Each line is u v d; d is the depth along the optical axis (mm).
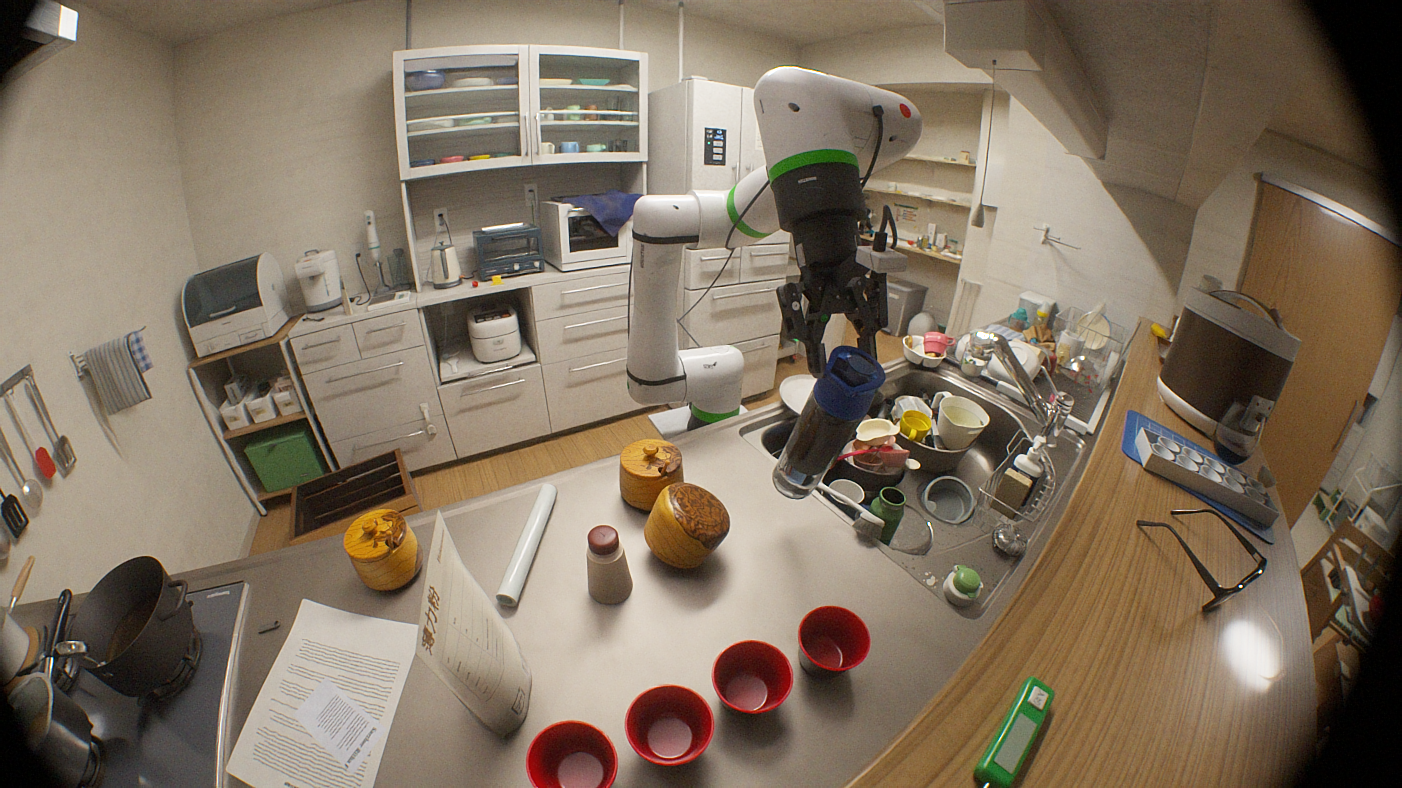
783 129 391
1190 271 1382
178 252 1066
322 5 1060
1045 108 411
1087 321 1308
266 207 1362
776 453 923
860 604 496
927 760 160
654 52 2012
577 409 2232
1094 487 346
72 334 460
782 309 436
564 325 1996
